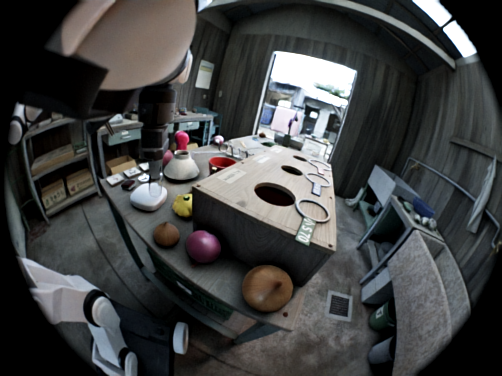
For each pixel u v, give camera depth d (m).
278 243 0.268
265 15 1.901
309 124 10.458
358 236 1.692
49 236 0.405
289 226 0.265
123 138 1.123
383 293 0.741
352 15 1.283
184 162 0.551
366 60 1.638
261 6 1.744
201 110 2.473
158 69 0.081
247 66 2.468
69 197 0.789
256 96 2.629
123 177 0.470
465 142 0.446
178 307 0.667
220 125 2.954
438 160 0.908
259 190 0.469
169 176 0.531
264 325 0.244
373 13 0.601
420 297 0.321
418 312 0.261
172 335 0.416
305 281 0.277
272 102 11.103
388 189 1.343
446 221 0.619
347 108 2.140
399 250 0.745
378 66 1.582
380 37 1.312
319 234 0.259
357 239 1.635
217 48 2.277
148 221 0.348
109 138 0.994
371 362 0.287
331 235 0.262
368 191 2.376
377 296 0.770
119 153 1.580
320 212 0.326
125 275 0.687
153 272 0.667
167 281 0.659
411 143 1.565
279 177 0.443
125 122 1.148
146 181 0.483
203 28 1.719
